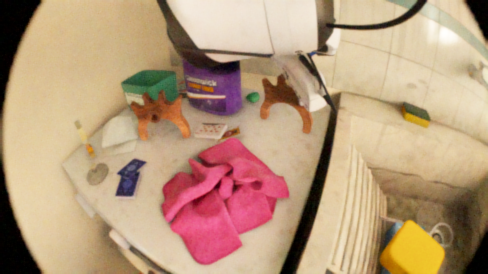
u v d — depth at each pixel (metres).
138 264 0.381
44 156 0.345
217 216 0.283
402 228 0.356
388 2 0.369
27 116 0.264
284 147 0.443
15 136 0.218
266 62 0.642
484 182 0.314
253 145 0.449
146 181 0.366
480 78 0.249
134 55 0.613
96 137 0.480
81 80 0.439
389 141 0.476
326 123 0.512
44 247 0.283
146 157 0.420
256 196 0.325
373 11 0.409
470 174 0.361
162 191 0.347
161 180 0.370
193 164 0.358
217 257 0.255
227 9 0.165
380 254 0.381
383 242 0.427
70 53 0.367
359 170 0.442
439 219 0.433
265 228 0.296
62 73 0.362
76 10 0.317
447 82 0.391
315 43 0.183
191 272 0.234
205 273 0.235
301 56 0.308
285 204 0.330
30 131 0.283
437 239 0.375
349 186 0.380
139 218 0.298
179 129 0.499
